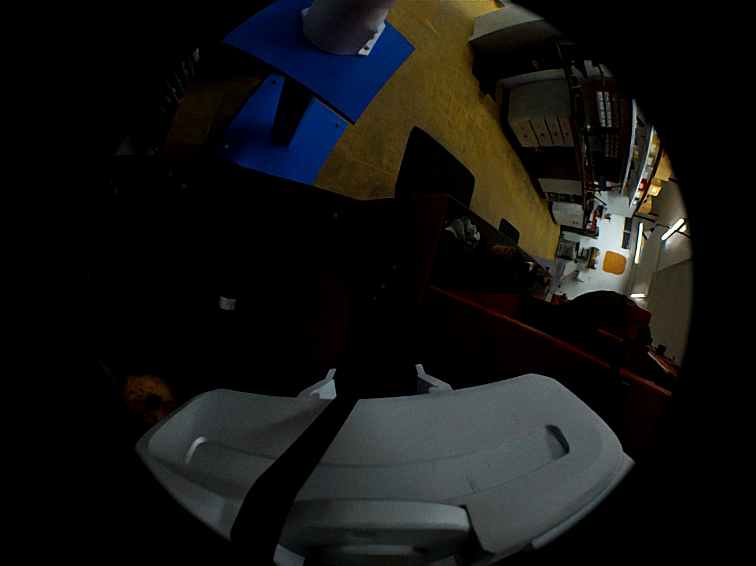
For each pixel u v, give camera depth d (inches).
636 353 6.61
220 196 2.44
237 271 2.96
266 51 6.94
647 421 2.89
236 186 2.55
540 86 47.93
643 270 99.82
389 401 3.24
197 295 5.19
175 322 4.73
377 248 10.74
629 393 4.21
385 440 2.33
